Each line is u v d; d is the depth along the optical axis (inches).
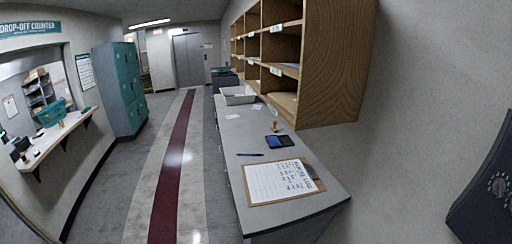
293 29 16.85
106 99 77.76
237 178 25.55
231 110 50.40
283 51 24.41
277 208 20.51
